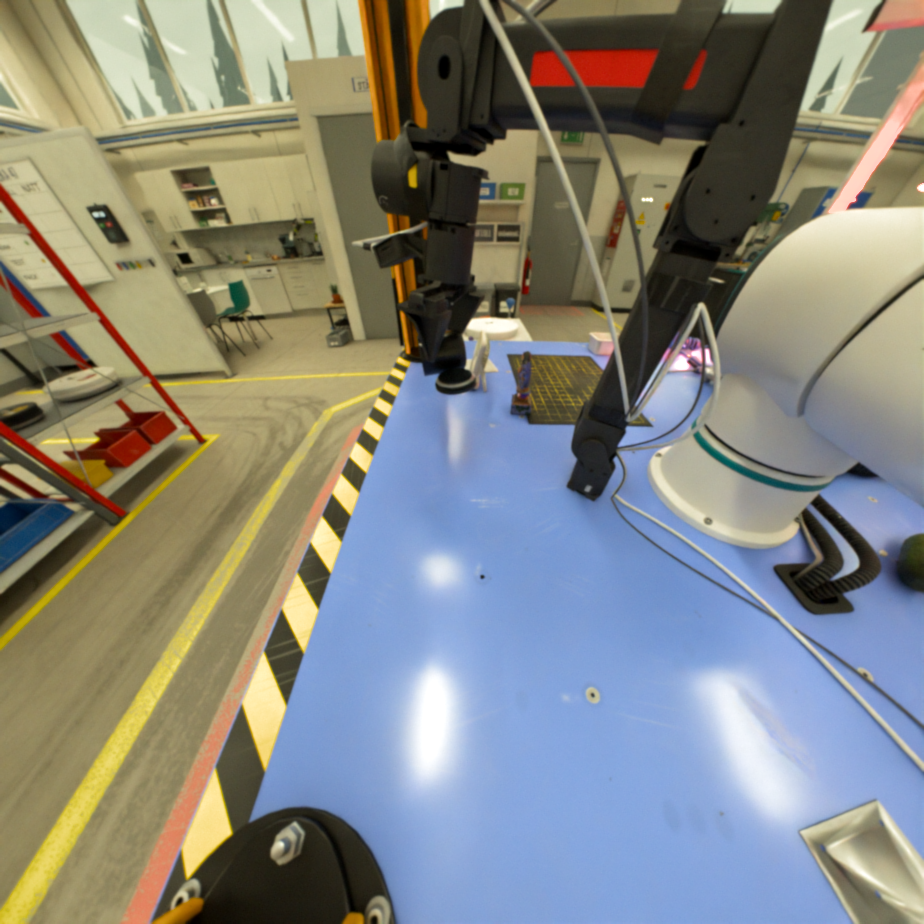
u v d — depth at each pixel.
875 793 0.193
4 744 0.739
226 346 3.484
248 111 3.256
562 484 0.469
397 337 3.631
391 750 0.228
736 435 0.332
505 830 0.192
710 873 0.171
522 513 0.425
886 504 0.426
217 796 0.202
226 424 2.147
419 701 0.255
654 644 0.287
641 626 0.302
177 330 2.497
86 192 1.743
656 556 0.366
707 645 0.283
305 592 0.334
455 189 0.245
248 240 4.315
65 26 2.653
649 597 0.326
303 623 0.307
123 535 1.350
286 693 0.257
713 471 0.368
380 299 3.284
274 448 1.893
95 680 0.880
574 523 0.410
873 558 0.305
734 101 0.154
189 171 3.603
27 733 0.763
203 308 2.766
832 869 0.167
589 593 0.332
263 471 1.717
